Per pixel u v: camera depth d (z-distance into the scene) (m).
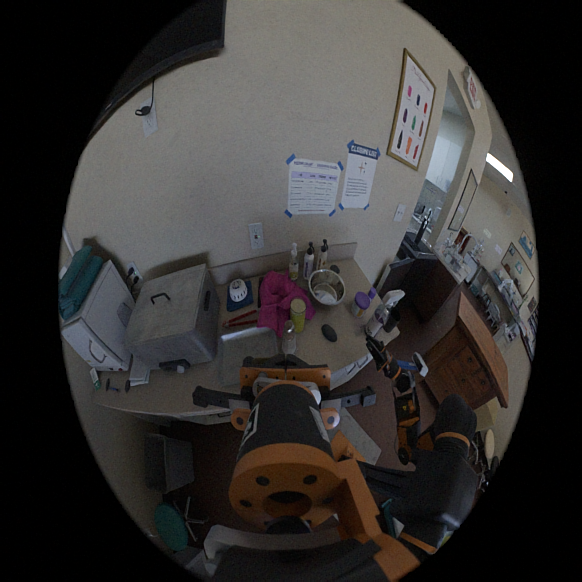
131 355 0.408
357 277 0.852
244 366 0.114
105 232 0.275
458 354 0.759
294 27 0.189
